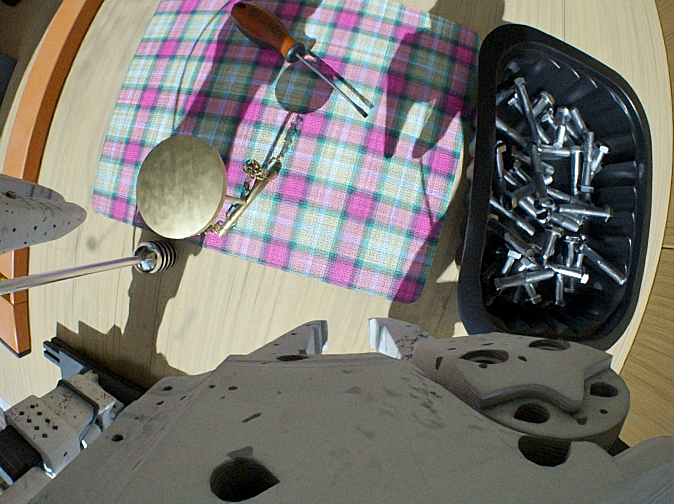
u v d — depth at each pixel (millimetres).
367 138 190
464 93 184
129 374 219
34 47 178
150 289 208
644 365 182
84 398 140
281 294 207
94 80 187
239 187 196
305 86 186
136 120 190
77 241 205
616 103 136
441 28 177
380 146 191
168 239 203
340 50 182
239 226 199
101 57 184
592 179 186
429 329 208
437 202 194
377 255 200
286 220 198
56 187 199
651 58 167
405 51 181
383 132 189
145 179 101
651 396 159
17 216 58
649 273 199
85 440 138
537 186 163
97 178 196
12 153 174
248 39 181
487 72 130
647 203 135
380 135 190
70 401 134
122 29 180
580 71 133
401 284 202
